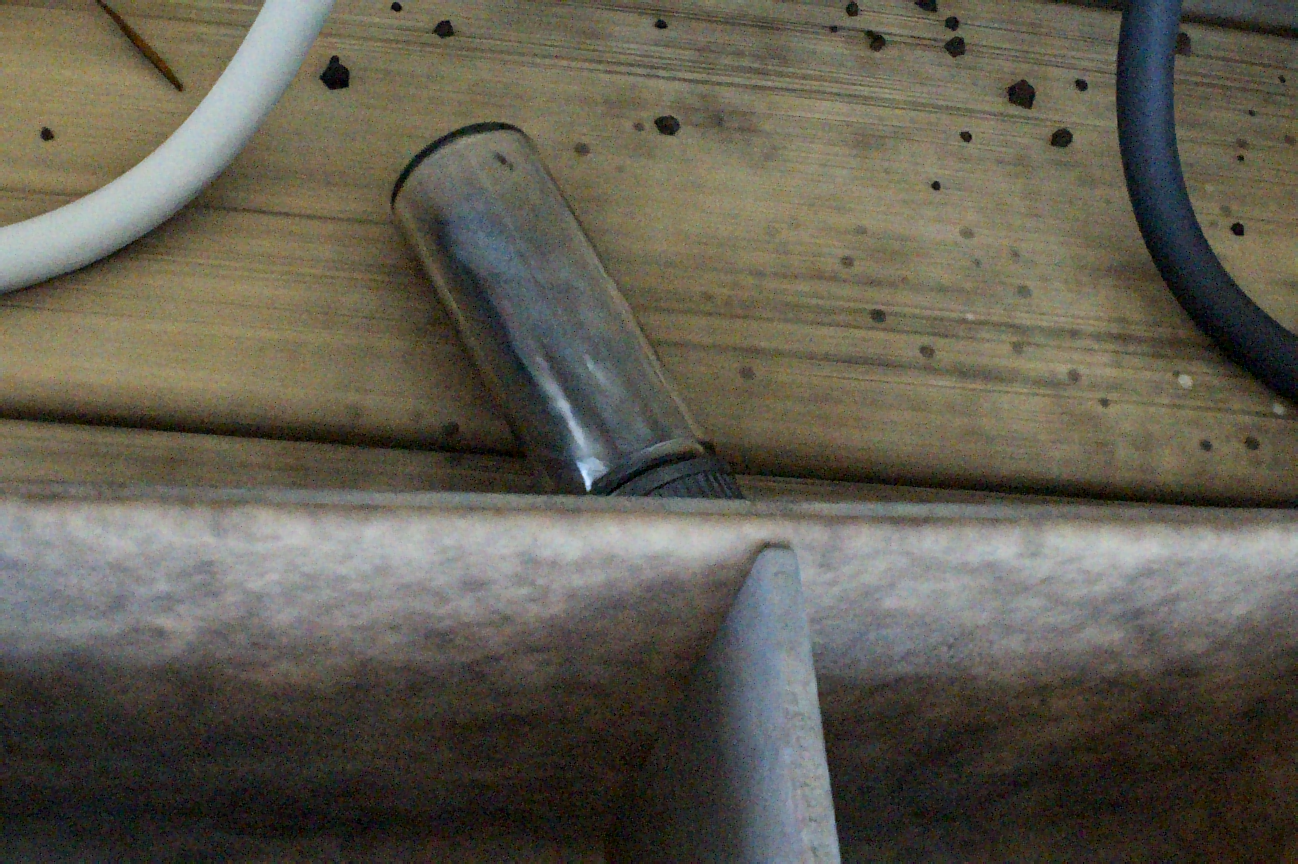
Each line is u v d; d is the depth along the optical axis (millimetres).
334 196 205
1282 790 166
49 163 200
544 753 156
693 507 131
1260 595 145
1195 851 180
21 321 190
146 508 122
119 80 207
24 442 184
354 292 200
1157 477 210
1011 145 229
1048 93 234
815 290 212
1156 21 206
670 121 218
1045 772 171
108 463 184
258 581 129
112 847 162
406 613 134
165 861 163
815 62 229
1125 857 182
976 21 238
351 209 205
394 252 203
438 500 127
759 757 129
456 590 132
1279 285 227
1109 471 209
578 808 167
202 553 125
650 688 148
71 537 122
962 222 221
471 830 168
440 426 195
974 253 219
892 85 230
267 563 127
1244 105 241
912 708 156
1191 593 144
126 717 144
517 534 127
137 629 133
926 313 214
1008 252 221
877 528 133
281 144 207
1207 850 178
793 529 131
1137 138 212
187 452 187
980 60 235
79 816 160
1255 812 170
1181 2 206
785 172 220
